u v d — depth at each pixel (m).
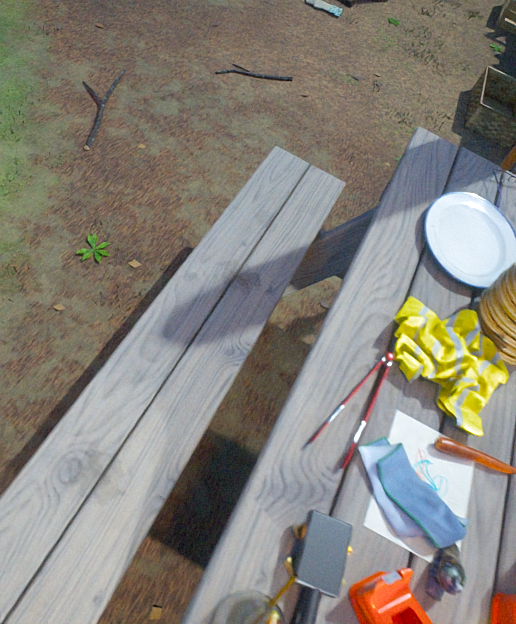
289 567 0.785
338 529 0.805
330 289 2.155
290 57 3.095
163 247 2.054
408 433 0.994
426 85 3.329
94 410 1.184
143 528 1.074
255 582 0.784
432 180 1.475
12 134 2.183
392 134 2.885
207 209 2.229
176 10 3.062
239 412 1.746
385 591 0.758
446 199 1.404
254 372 1.845
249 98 2.758
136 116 2.447
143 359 1.285
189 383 1.281
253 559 0.801
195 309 1.406
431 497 0.883
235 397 1.773
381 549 0.859
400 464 0.939
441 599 0.838
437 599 0.832
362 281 1.187
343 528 0.808
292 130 2.698
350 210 2.464
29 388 1.611
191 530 1.503
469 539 0.907
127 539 1.055
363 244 1.257
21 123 2.232
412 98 3.193
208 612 0.746
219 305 1.434
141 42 2.791
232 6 3.258
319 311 2.075
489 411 1.073
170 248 2.060
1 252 1.854
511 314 1.079
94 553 1.027
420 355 1.035
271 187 1.758
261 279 1.523
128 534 1.061
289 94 2.875
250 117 2.668
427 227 1.315
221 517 1.544
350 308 1.133
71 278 1.868
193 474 1.593
